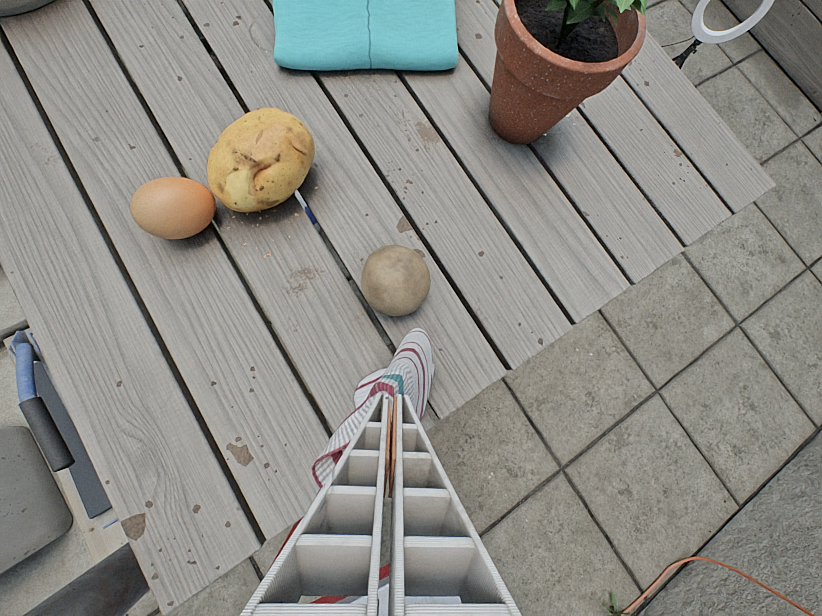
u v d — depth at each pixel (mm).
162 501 211
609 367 1026
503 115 268
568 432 968
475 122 300
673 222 301
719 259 1158
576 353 1024
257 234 255
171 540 207
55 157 250
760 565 828
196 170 260
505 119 270
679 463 985
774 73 1391
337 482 73
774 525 892
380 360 245
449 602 354
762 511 941
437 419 935
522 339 261
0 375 732
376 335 249
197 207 223
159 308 235
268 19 298
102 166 252
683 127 327
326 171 273
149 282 238
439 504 70
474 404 956
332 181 271
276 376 234
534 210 287
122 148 257
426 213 275
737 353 1088
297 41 274
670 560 924
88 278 234
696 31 1059
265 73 286
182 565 205
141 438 217
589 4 195
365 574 63
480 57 317
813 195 1271
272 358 237
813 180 1286
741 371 1076
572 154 305
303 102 284
